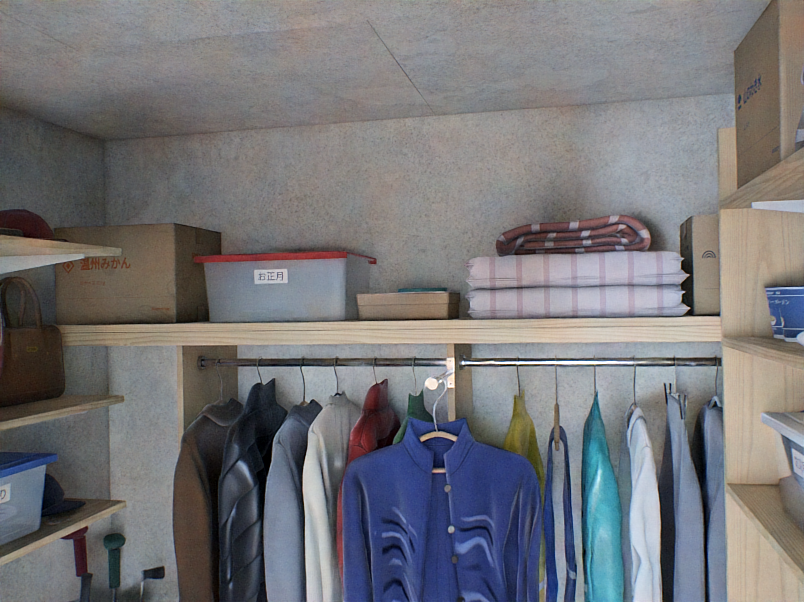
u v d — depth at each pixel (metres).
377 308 2.093
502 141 2.394
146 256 2.262
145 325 2.214
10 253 2.008
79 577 2.530
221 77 1.988
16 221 1.996
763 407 1.645
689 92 2.223
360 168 2.499
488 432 2.404
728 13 1.608
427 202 2.448
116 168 2.703
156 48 1.755
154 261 2.257
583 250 1.994
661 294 1.908
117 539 2.487
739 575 1.656
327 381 2.525
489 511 1.767
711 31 1.715
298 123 2.510
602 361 2.037
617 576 1.819
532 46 1.792
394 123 2.473
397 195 2.471
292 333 2.111
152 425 2.671
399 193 2.469
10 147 2.256
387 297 2.082
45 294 2.394
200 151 2.629
